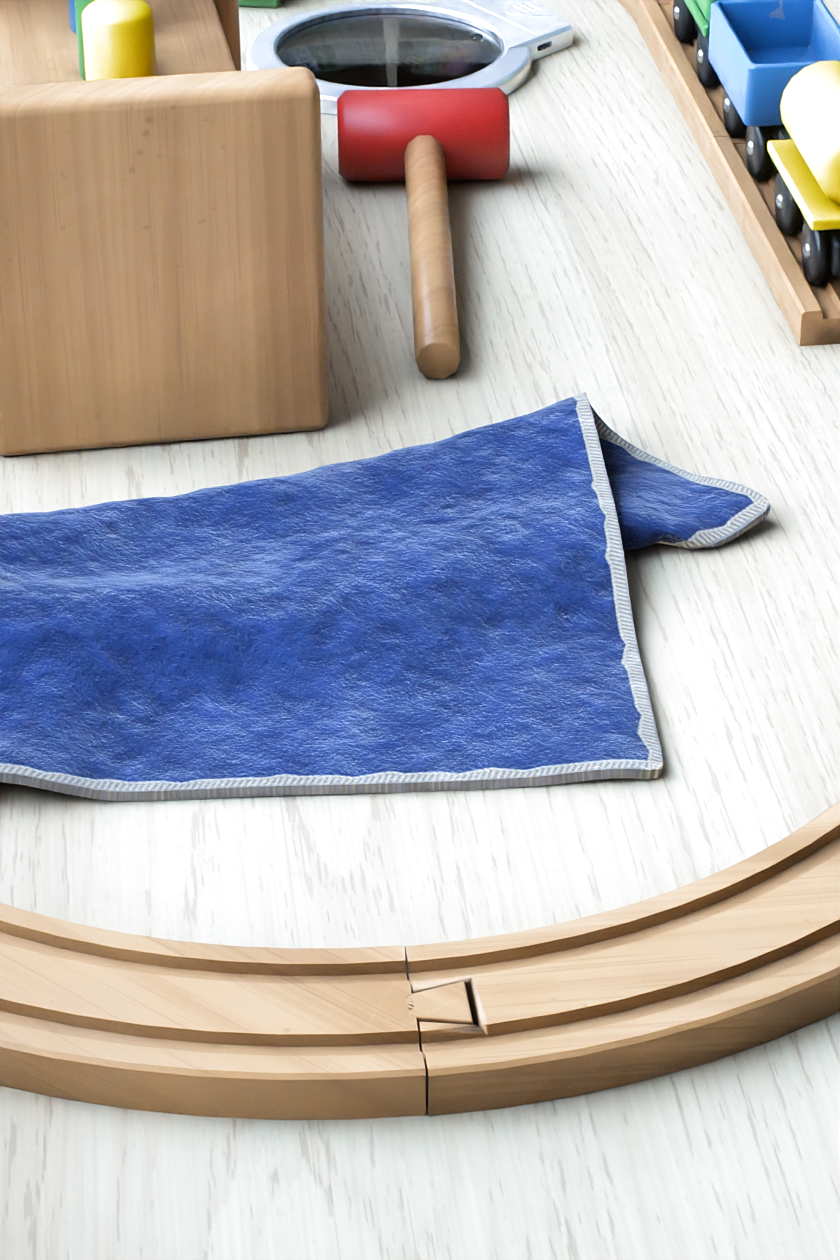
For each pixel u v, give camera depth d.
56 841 0.700
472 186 1.032
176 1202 0.594
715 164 1.034
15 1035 0.620
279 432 0.874
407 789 0.716
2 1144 0.609
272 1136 0.610
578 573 0.786
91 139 0.814
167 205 0.828
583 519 0.802
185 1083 0.611
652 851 0.695
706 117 1.054
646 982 0.634
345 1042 0.621
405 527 0.806
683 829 0.703
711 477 0.851
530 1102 0.618
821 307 0.927
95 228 0.828
